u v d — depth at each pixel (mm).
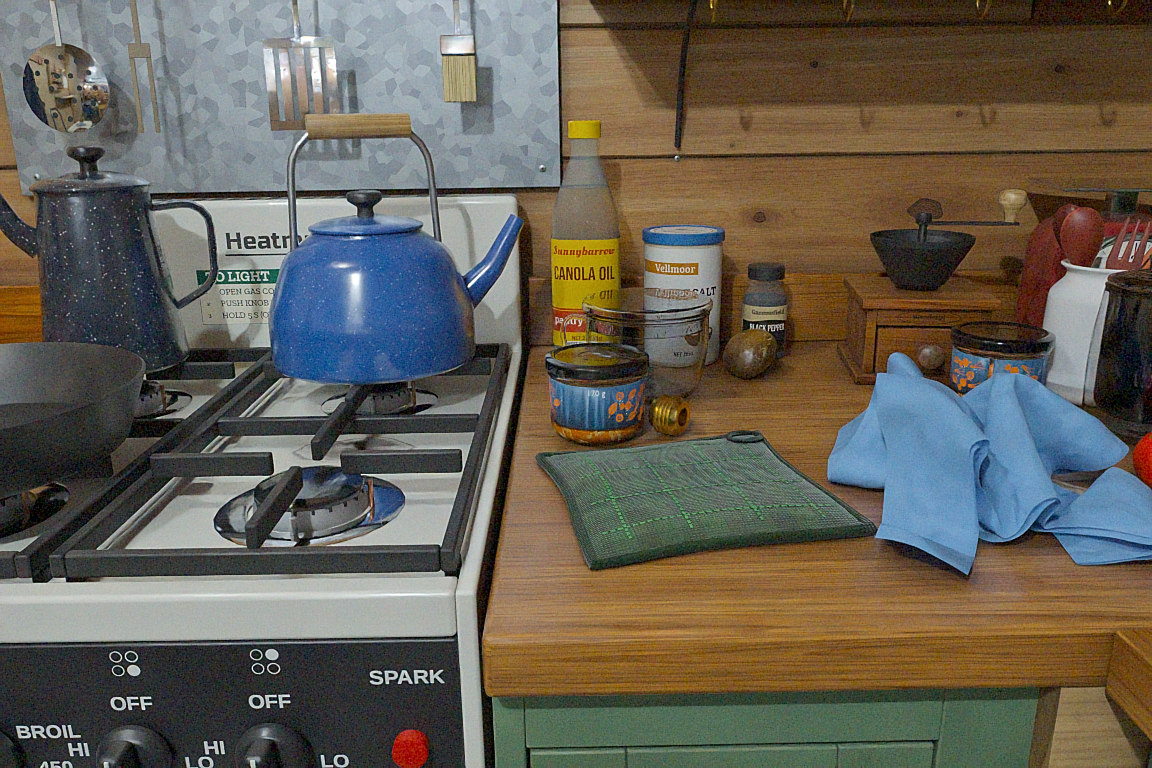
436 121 1007
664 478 641
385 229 805
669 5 987
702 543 565
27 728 537
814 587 523
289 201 816
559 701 514
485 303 1010
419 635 522
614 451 702
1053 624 483
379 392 865
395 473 645
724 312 1062
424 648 524
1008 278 1054
